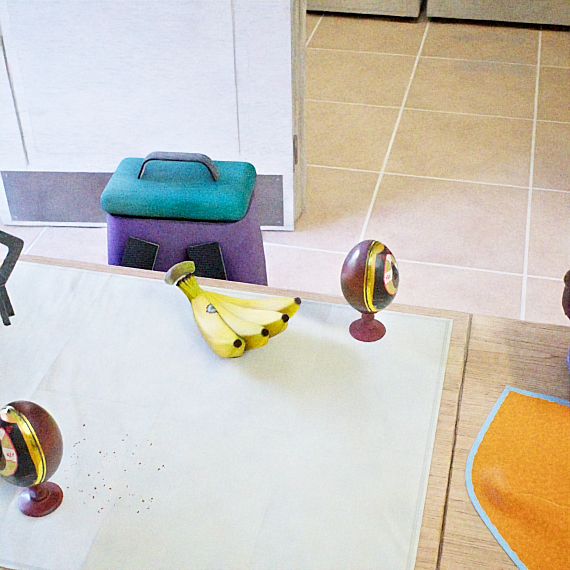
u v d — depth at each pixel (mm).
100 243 2742
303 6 2458
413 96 3466
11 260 949
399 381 1145
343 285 1159
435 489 1009
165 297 1292
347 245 2700
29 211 2776
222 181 1364
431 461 1041
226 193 1338
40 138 2626
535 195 2890
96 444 1074
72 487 1023
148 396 1135
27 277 1339
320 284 2554
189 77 2479
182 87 2498
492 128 3248
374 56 3766
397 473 1027
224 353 1136
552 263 2603
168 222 1354
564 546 935
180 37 2413
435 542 954
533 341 1199
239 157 2620
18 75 2517
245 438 1075
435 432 1075
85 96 2536
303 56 2539
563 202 2854
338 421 1093
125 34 2419
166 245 1379
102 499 1009
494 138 3190
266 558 942
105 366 1181
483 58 3722
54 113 2575
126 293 1302
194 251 1367
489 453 1047
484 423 1084
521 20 3924
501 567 927
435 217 2806
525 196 2887
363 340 1203
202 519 984
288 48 2406
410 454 1049
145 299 1290
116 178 1383
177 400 1128
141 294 1299
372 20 4074
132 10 2379
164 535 968
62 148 2641
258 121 2540
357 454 1051
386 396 1124
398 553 943
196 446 1067
